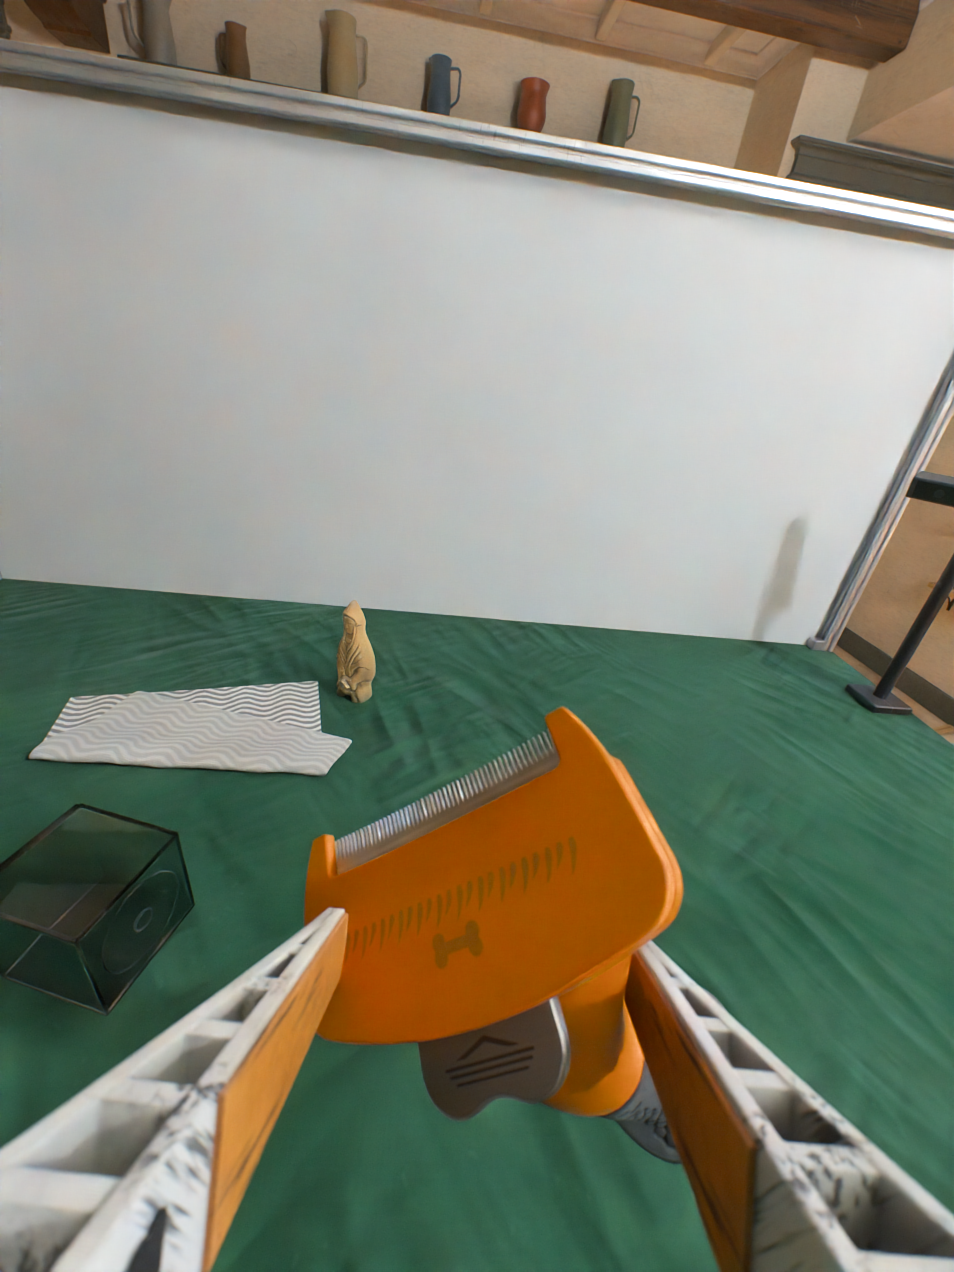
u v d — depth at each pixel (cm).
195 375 65.7
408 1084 29.4
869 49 208.5
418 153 56.5
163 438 69.1
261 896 38.2
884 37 203.3
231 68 232.2
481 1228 24.7
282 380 66.5
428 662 70.4
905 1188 5.6
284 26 236.4
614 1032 10.1
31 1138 5.3
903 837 51.5
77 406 66.7
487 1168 26.7
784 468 75.5
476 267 61.8
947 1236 5.1
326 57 242.5
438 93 241.5
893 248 63.1
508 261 61.7
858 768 60.7
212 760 48.0
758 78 257.8
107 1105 6.0
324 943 10.3
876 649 288.8
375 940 11.4
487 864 10.6
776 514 78.8
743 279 63.8
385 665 68.4
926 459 73.9
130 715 53.6
